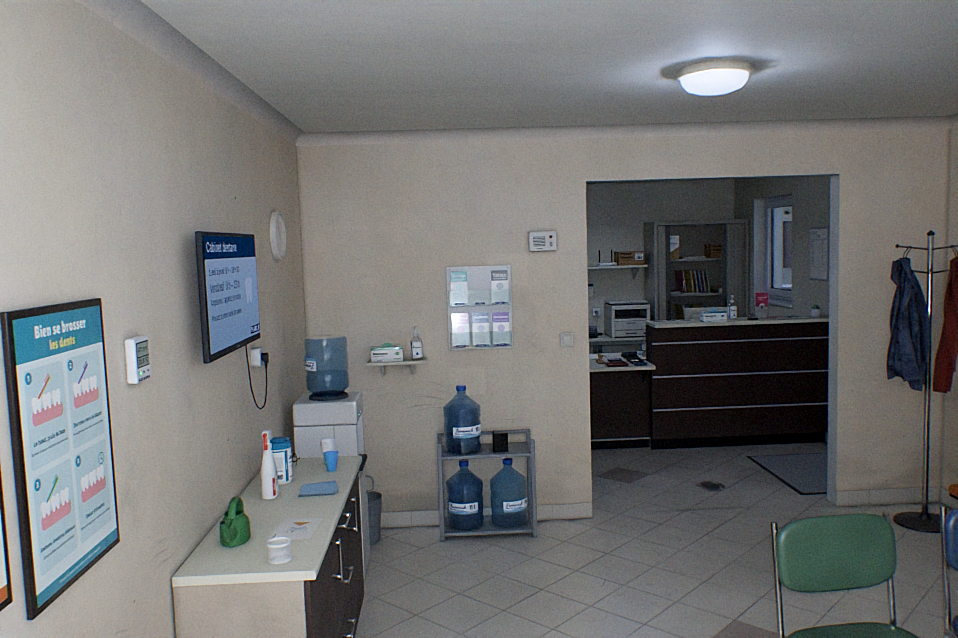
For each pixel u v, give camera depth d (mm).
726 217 8701
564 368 4997
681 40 2817
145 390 2300
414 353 4836
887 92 4004
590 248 8666
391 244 4877
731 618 3692
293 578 2461
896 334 4717
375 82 3364
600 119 4590
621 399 6680
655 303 8317
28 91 1708
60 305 1786
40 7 1772
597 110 4270
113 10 2148
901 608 3736
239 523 2691
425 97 3739
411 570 4357
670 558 4407
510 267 4917
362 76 3239
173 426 2520
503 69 3193
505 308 4939
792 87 3785
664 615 3742
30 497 1630
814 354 6636
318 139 4790
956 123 4889
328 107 3921
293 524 2877
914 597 3844
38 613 1646
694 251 8706
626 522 4991
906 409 5123
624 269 8704
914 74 3565
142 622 2218
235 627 2467
